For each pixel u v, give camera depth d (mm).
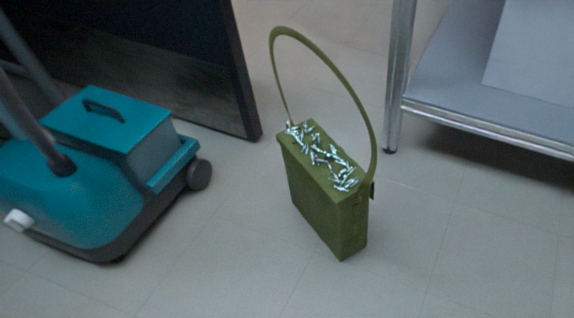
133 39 1065
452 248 1052
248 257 997
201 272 963
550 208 1157
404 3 878
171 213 1061
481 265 1026
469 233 1085
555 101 1073
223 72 1038
